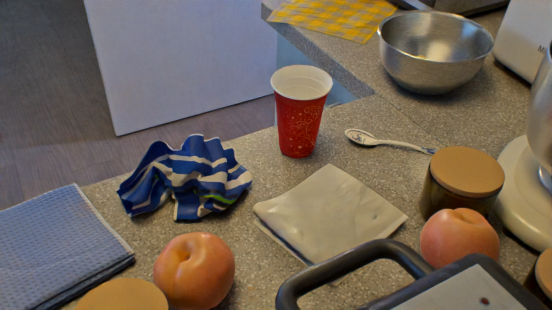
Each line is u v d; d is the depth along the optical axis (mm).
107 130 2224
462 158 576
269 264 549
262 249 565
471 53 842
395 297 391
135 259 551
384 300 389
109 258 532
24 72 2575
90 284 515
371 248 452
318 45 941
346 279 537
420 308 380
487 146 718
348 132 718
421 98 809
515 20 819
